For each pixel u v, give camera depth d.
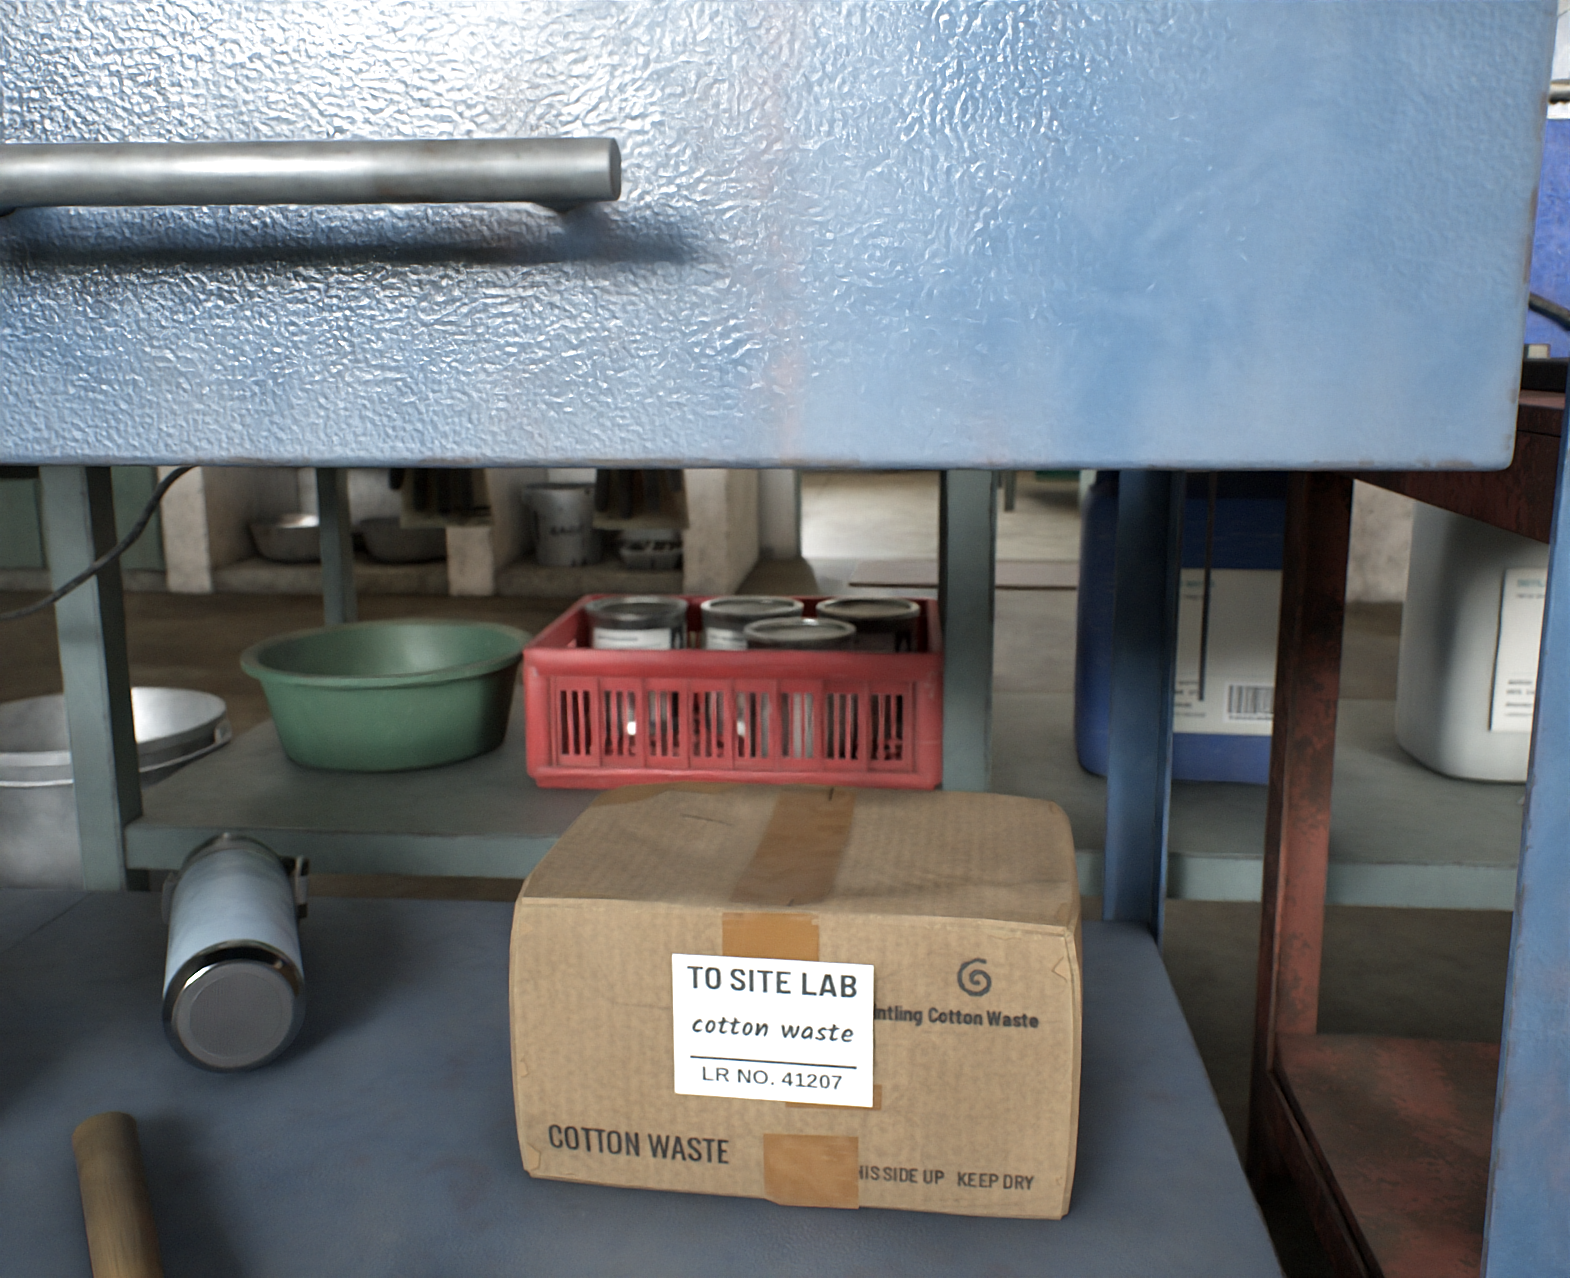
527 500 3.855
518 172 0.277
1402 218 0.306
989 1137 0.729
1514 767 1.418
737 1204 0.755
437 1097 0.862
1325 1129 0.995
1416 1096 1.038
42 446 0.342
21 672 2.903
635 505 1.820
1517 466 0.651
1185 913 1.675
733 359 0.324
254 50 0.320
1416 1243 0.872
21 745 1.651
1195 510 1.372
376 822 1.323
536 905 0.747
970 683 1.217
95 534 1.267
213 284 0.331
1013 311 0.316
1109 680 1.418
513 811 1.351
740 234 0.318
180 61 0.322
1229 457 0.318
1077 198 0.311
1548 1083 0.357
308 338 0.332
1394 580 3.561
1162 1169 0.786
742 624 1.527
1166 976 1.020
